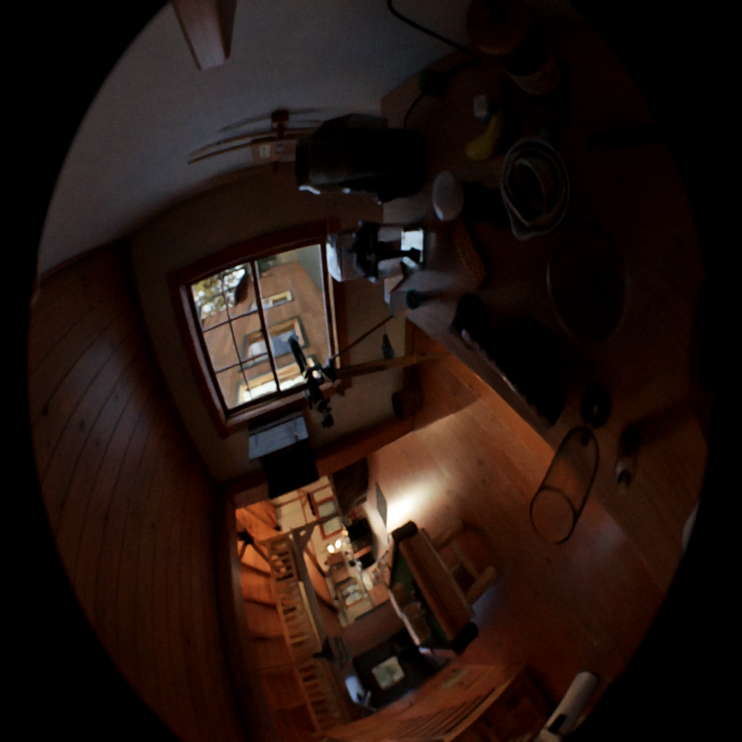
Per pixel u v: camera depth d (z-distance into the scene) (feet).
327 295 5.847
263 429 5.765
